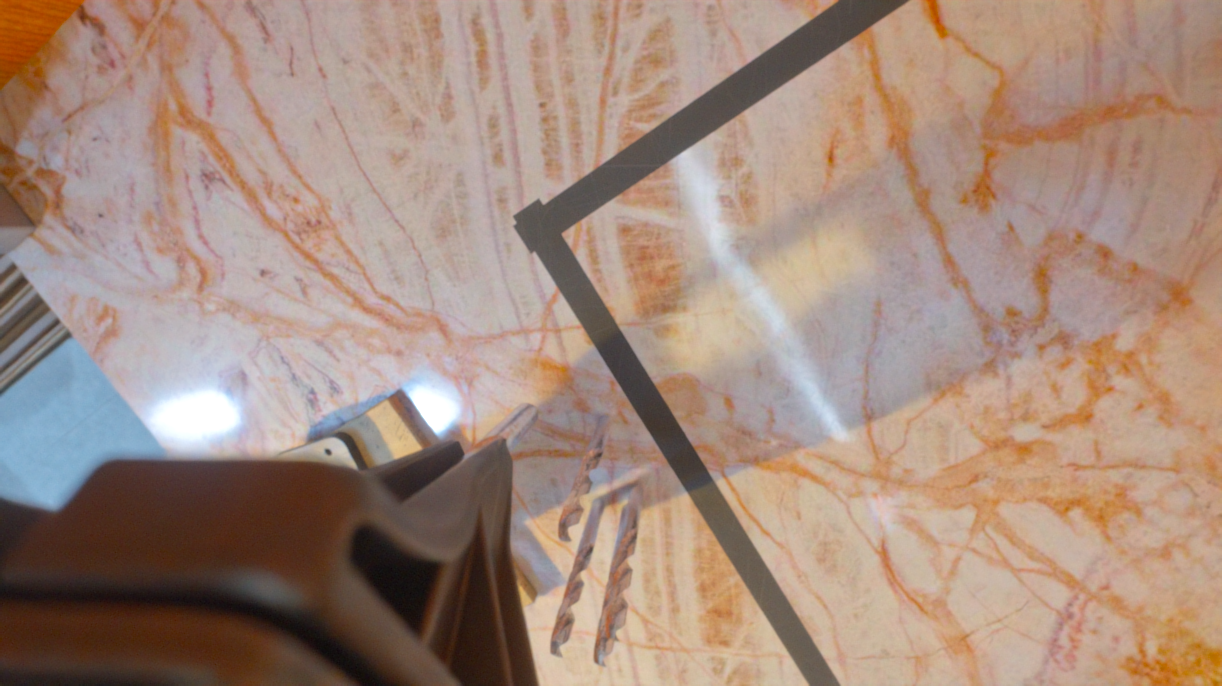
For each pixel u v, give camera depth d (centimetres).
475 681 9.2
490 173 32.5
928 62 28.2
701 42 29.3
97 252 37.2
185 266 36.7
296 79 32.5
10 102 35.3
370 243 34.6
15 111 35.4
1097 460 32.2
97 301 38.2
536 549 38.8
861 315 31.8
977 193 29.4
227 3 31.9
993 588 35.1
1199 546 32.8
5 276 98.4
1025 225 29.5
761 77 29.3
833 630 37.4
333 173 33.7
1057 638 35.5
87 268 37.7
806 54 28.8
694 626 38.8
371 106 32.4
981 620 35.8
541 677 41.7
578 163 31.7
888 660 37.5
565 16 29.8
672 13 29.1
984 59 27.8
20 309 107.9
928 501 34.2
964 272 30.5
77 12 33.2
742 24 28.8
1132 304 29.9
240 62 32.7
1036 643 35.7
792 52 28.8
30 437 140.1
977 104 28.4
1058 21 27.0
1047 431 32.2
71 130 35.2
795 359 33.0
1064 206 29.1
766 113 29.8
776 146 30.1
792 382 33.4
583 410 35.6
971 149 28.9
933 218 30.0
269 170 34.2
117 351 39.1
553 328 34.5
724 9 28.8
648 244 32.4
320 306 36.1
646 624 39.3
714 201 31.3
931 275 30.8
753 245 31.6
